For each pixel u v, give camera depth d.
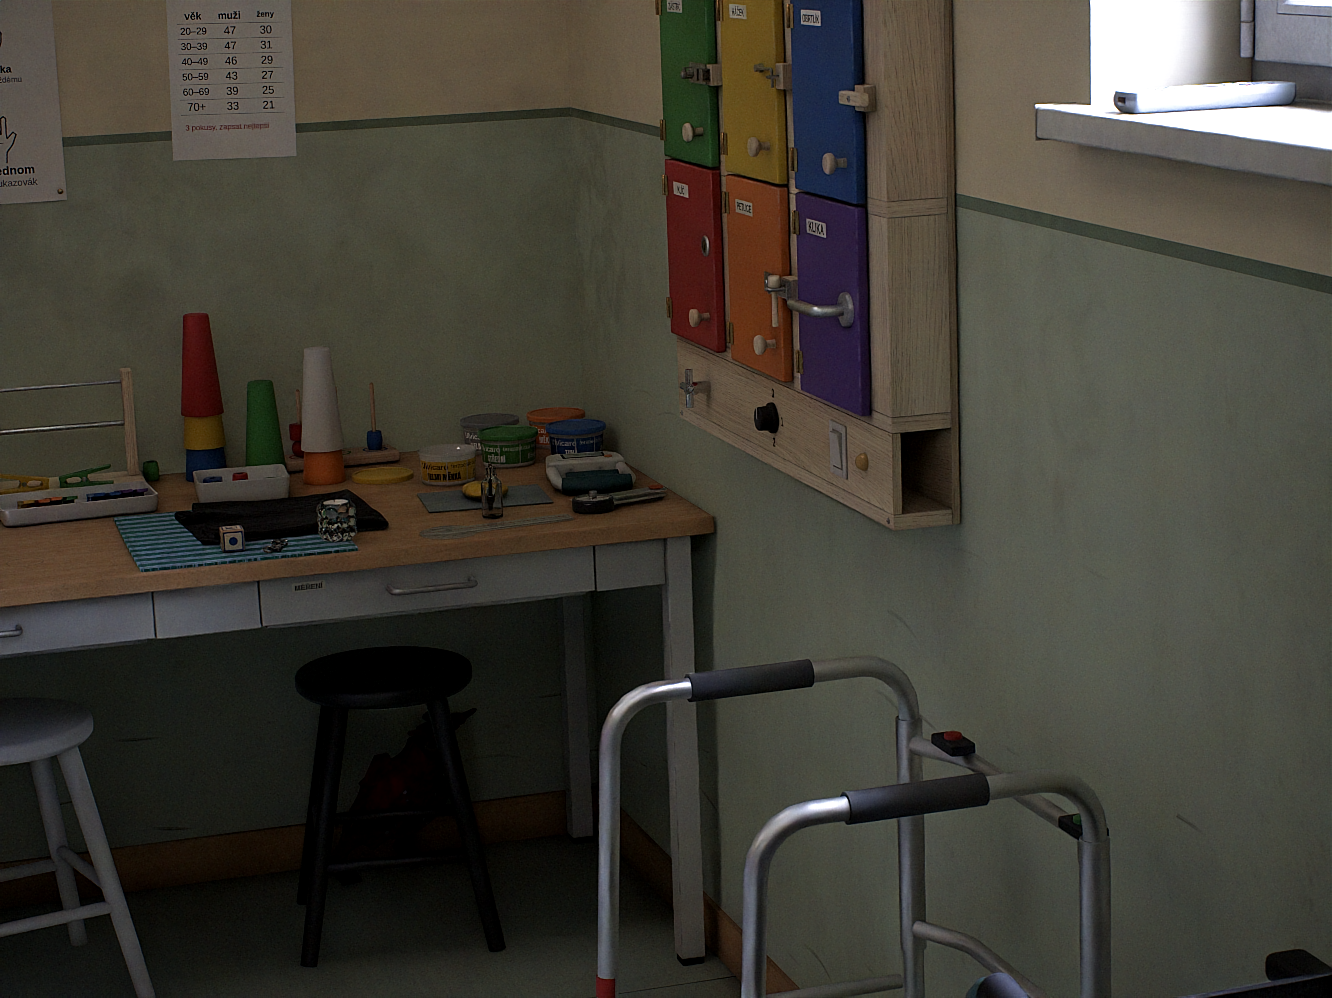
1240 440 2.825
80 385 4.813
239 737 5.099
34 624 4.229
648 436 4.795
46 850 5.034
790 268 3.768
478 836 4.724
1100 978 3.002
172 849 5.090
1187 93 2.939
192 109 4.869
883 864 3.909
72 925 4.809
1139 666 3.090
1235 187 2.786
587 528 4.417
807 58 3.585
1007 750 3.459
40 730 4.492
